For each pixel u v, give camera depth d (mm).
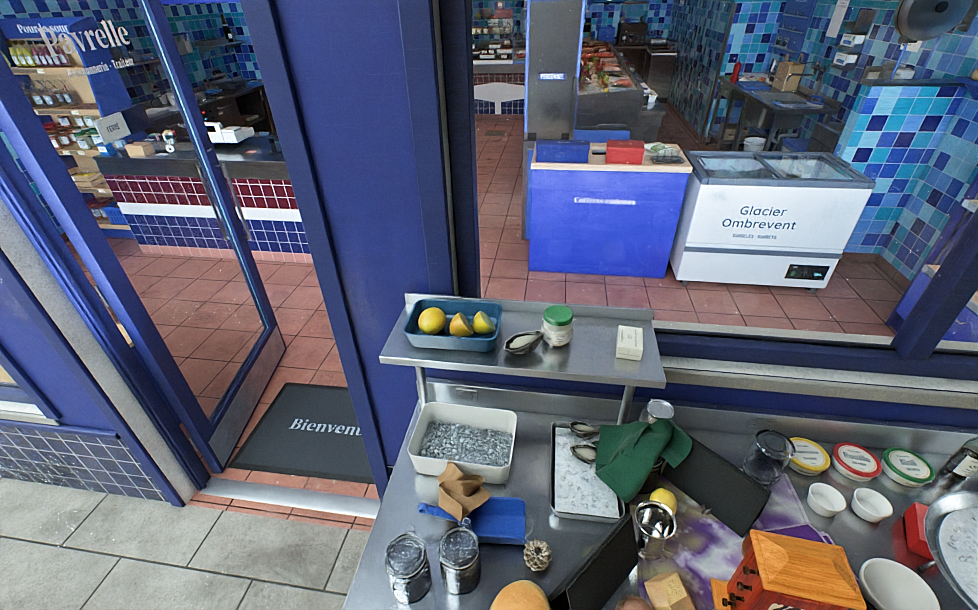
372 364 1344
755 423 1201
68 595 1767
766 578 738
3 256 1316
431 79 851
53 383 1668
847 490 1094
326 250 1113
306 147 971
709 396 1210
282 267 3843
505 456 1187
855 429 1164
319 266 1145
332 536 1930
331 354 2901
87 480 2085
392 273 1142
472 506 1009
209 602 1733
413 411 1438
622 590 927
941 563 813
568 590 812
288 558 1860
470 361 962
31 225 1351
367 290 1186
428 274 1108
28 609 1730
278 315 3270
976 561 807
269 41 857
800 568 734
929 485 1099
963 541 836
